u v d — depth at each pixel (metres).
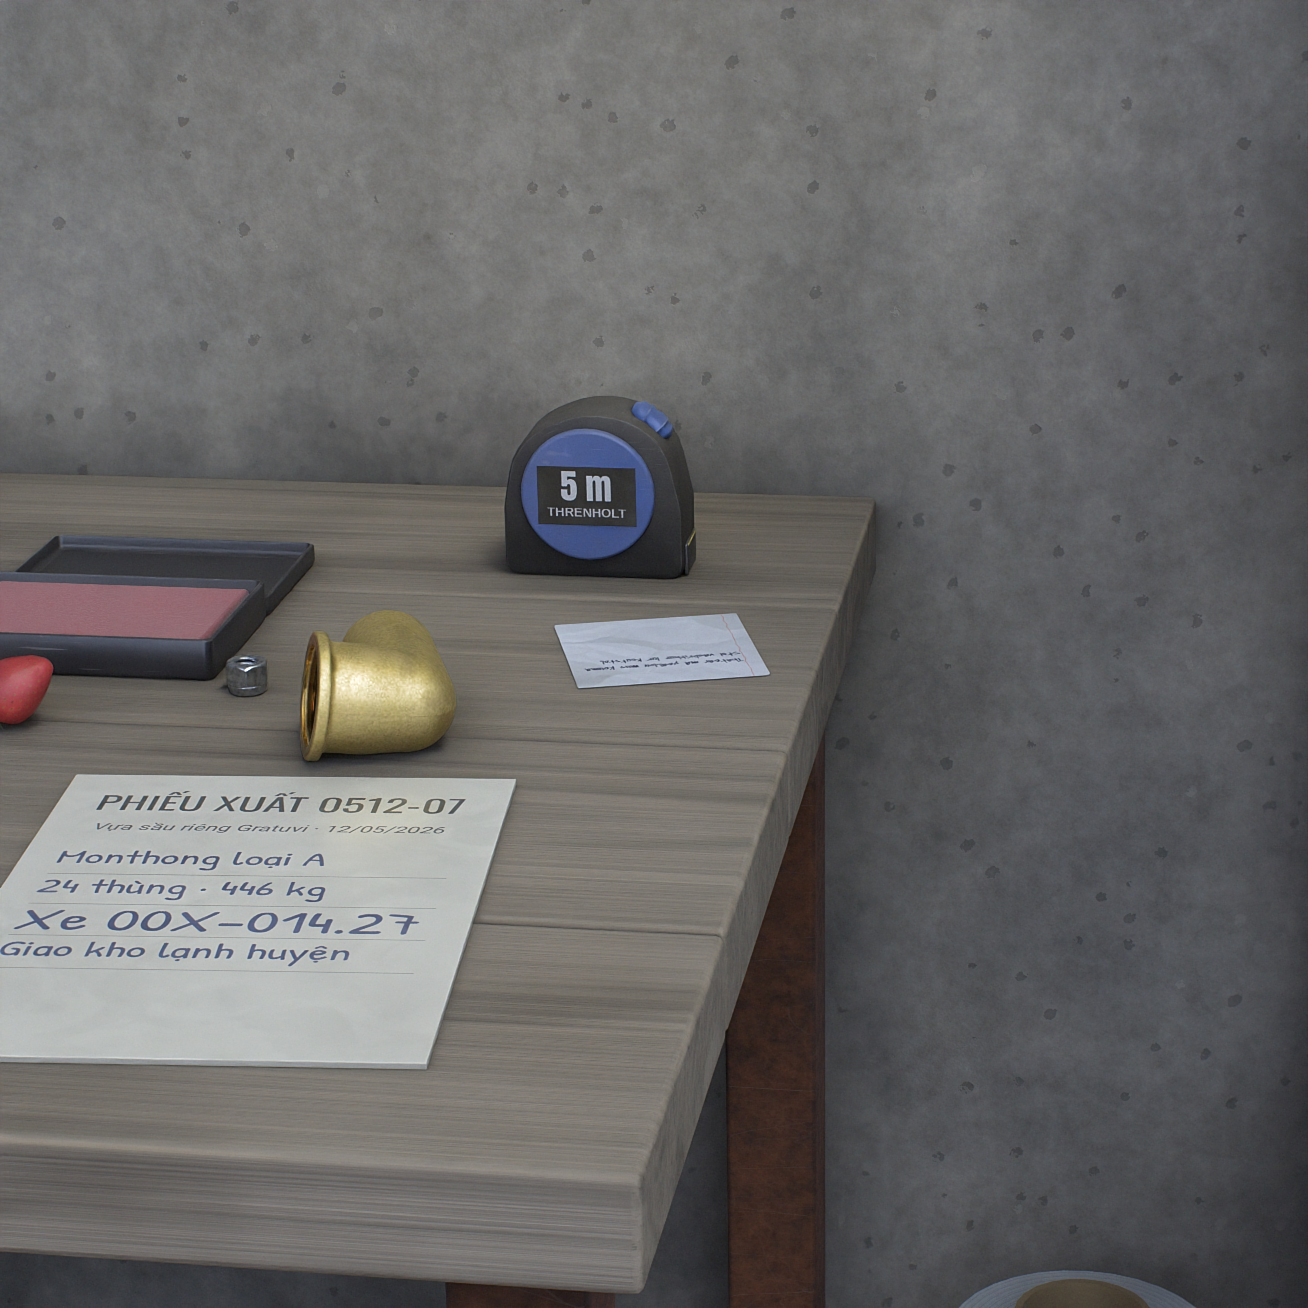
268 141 1.382
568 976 0.926
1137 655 1.395
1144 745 1.408
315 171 1.383
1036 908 1.441
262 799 1.054
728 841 1.019
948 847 1.438
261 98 1.376
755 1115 1.419
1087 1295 1.383
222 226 1.398
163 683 1.170
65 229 1.410
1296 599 1.375
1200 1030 1.448
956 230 1.347
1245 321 1.340
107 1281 1.586
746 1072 1.413
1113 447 1.366
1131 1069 1.459
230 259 1.402
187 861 1.006
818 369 1.376
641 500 1.261
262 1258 0.838
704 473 1.399
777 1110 1.417
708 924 0.958
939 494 1.385
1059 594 1.391
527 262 1.381
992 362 1.363
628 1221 0.816
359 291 1.398
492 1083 0.863
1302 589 1.373
